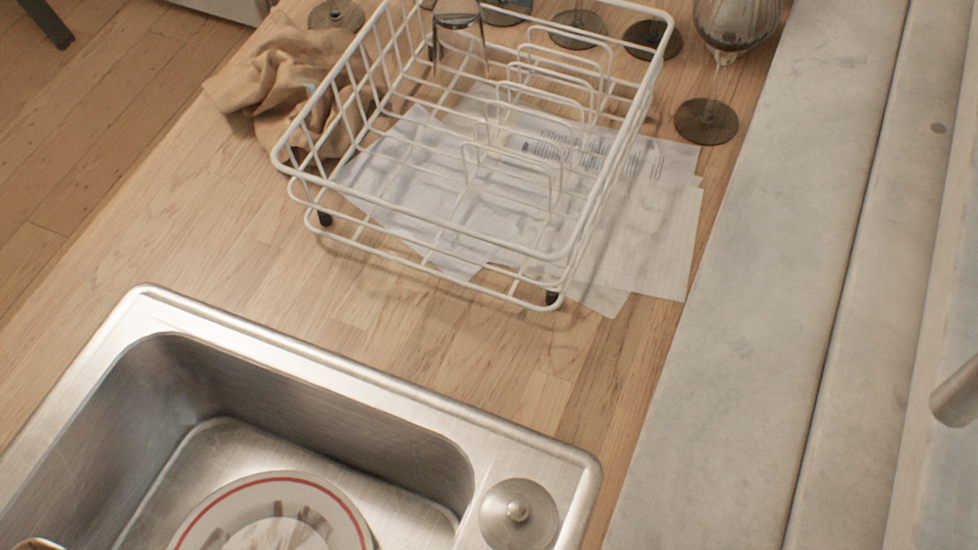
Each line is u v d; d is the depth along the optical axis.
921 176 0.647
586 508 0.692
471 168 0.902
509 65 0.860
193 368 0.847
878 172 0.651
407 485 0.869
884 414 0.539
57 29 2.306
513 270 0.829
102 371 0.772
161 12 2.440
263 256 0.844
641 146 0.916
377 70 0.970
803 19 0.780
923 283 0.593
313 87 0.885
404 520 0.863
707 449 0.549
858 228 0.645
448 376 0.765
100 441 0.791
